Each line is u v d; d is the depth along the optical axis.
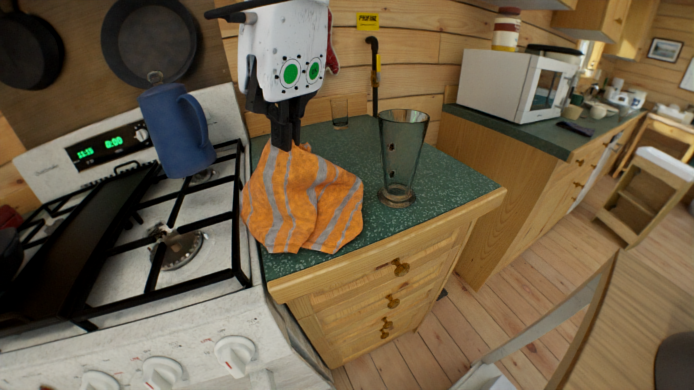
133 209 0.345
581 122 0.755
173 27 0.420
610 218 1.169
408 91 0.842
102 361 0.163
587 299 0.316
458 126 0.903
